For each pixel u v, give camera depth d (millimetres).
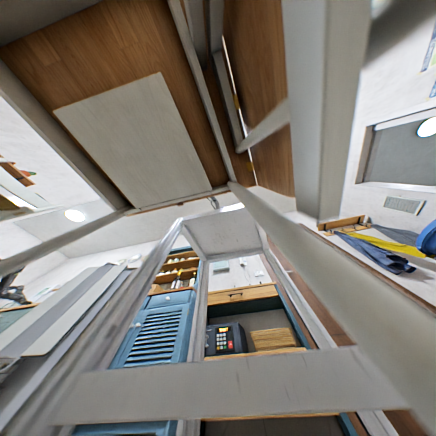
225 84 376
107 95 363
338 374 110
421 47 1041
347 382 105
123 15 341
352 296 57
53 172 1679
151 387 129
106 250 3526
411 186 1491
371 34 70
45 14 326
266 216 153
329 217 110
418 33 64
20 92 390
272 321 1123
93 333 195
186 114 457
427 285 1093
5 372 527
